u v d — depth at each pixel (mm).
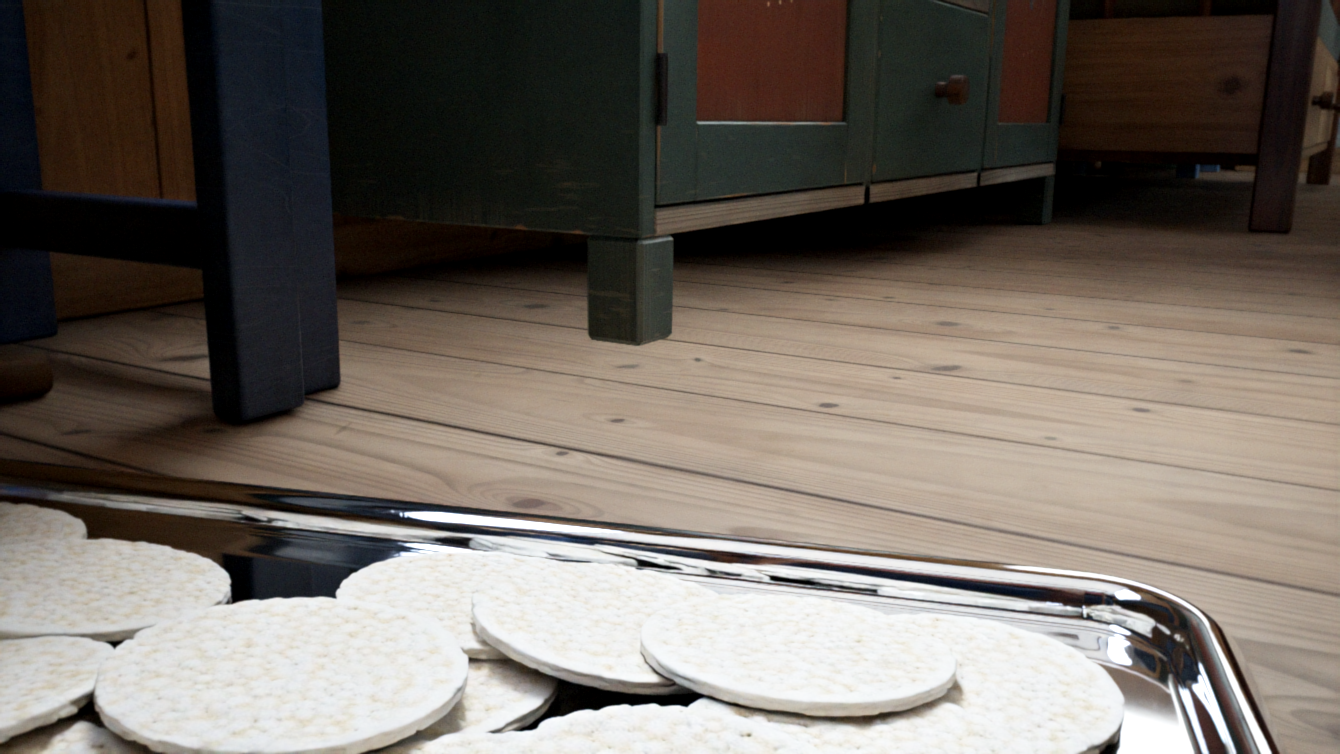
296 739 272
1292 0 1746
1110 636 384
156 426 625
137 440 598
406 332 900
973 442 616
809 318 988
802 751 268
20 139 823
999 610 399
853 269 1311
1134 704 340
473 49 882
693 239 1604
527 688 330
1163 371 798
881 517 499
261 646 319
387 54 927
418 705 294
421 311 996
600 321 869
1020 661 355
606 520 490
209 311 619
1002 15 1531
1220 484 551
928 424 651
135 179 976
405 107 927
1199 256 1486
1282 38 1762
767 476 553
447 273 1232
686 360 812
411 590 385
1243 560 455
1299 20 1746
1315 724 332
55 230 781
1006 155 1633
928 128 1335
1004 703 329
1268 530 489
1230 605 413
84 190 939
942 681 322
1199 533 485
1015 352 856
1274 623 398
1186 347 884
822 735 295
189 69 591
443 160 917
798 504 514
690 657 327
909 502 519
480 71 883
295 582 419
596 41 825
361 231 1184
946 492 533
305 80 665
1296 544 474
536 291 1117
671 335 903
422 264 1267
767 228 1776
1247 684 322
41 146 904
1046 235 1729
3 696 292
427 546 451
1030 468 572
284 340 639
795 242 1584
